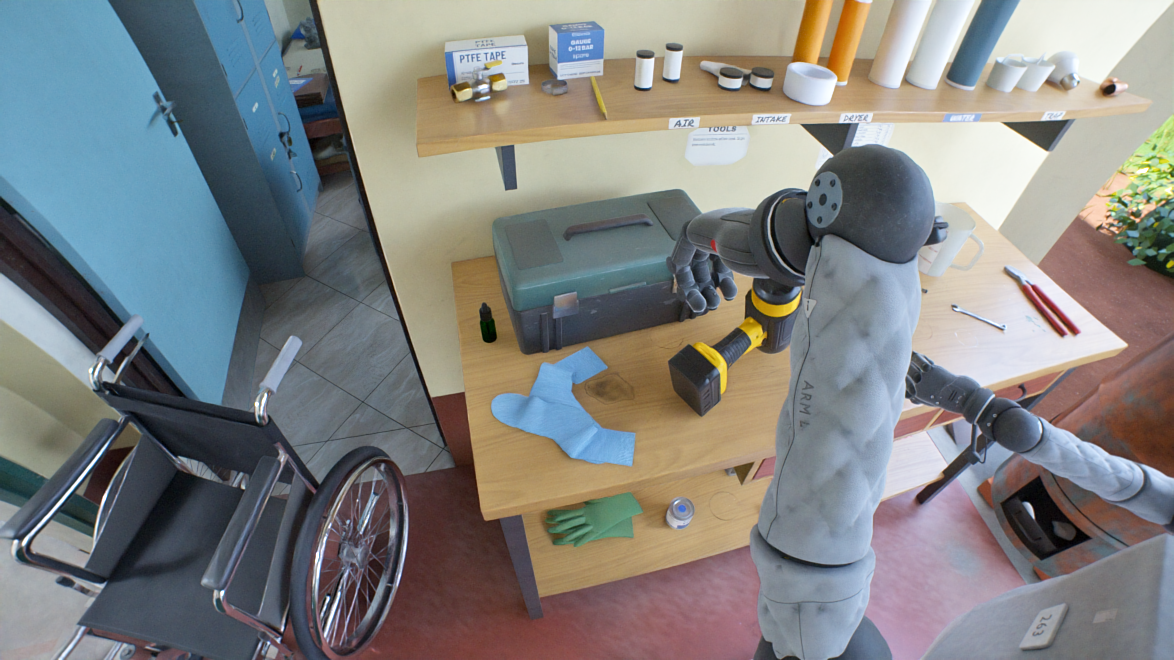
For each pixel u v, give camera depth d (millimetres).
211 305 1775
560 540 1469
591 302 938
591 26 808
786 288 820
